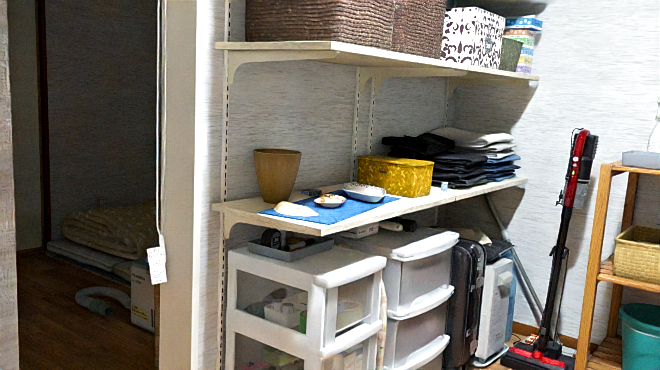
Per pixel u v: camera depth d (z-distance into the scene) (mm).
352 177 2306
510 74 2371
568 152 2669
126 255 3374
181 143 1681
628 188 2469
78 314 2840
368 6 1588
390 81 2451
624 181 2543
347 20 1527
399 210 1797
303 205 1760
